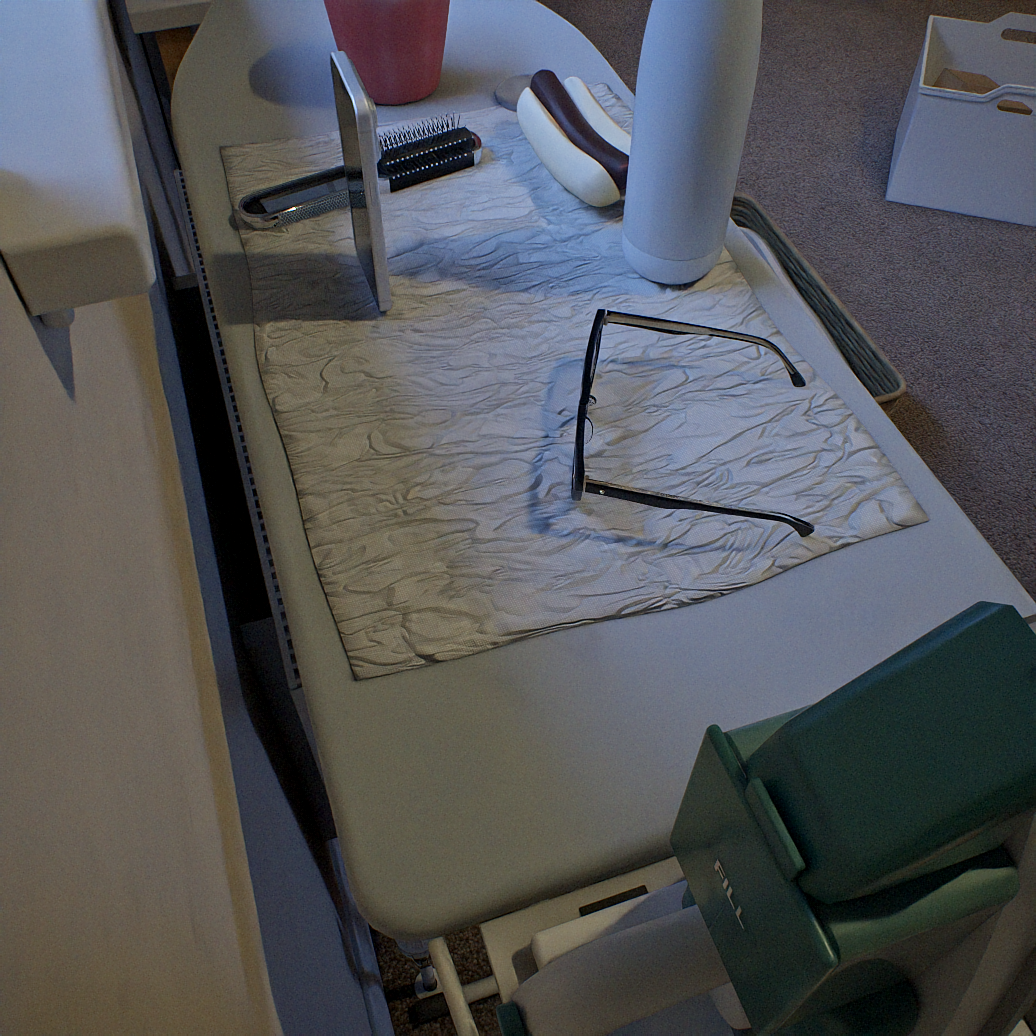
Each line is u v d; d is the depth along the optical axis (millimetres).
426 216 733
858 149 2372
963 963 278
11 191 339
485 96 839
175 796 376
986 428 1809
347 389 620
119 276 341
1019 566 1619
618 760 469
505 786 461
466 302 673
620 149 720
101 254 333
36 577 269
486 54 883
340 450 589
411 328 656
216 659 607
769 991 266
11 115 369
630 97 839
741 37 549
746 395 617
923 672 227
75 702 275
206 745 481
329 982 772
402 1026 1199
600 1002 298
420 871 437
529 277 689
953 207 2206
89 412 409
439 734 477
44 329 364
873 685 234
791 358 638
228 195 751
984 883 239
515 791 460
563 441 594
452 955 1249
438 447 591
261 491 575
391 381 625
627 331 655
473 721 482
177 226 1550
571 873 439
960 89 2115
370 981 1130
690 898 401
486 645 506
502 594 526
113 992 240
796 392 619
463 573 534
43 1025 193
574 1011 299
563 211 737
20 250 324
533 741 475
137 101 1365
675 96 572
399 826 450
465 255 704
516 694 491
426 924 427
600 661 502
